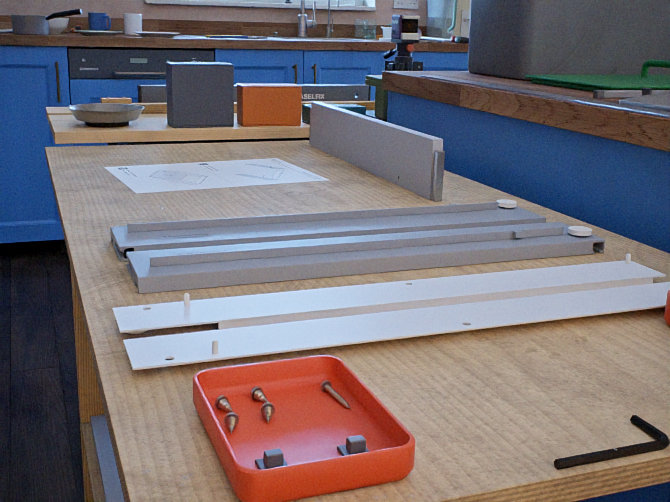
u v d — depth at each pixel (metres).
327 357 0.549
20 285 3.149
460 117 1.430
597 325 0.682
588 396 0.552
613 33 1.540
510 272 0.784
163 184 1.191
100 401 1.574
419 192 1.169
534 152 1.231
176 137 1.613
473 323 0.649
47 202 3.440
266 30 4.168
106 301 0.706
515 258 0.859
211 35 3.691
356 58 3.744
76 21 3.844
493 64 1.587
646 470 0.475
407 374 0.578
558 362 0.606
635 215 1.037
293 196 1.139
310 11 4.243
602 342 0.646
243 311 0.661
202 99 1.635
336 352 0.612
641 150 1.019
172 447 0.472
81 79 3.358
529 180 1.248
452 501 0.430
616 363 0.607
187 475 0.444
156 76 3.453
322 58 3.687
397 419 0.465
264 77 3.626
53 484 1.837
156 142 1.647
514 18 1.507
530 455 0.474
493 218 0.975
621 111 1.024
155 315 0.647
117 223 0.967
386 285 0.736
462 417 0.517
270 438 0.477
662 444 0.483
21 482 1.841
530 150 1.240
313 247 0.804
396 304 0.694
